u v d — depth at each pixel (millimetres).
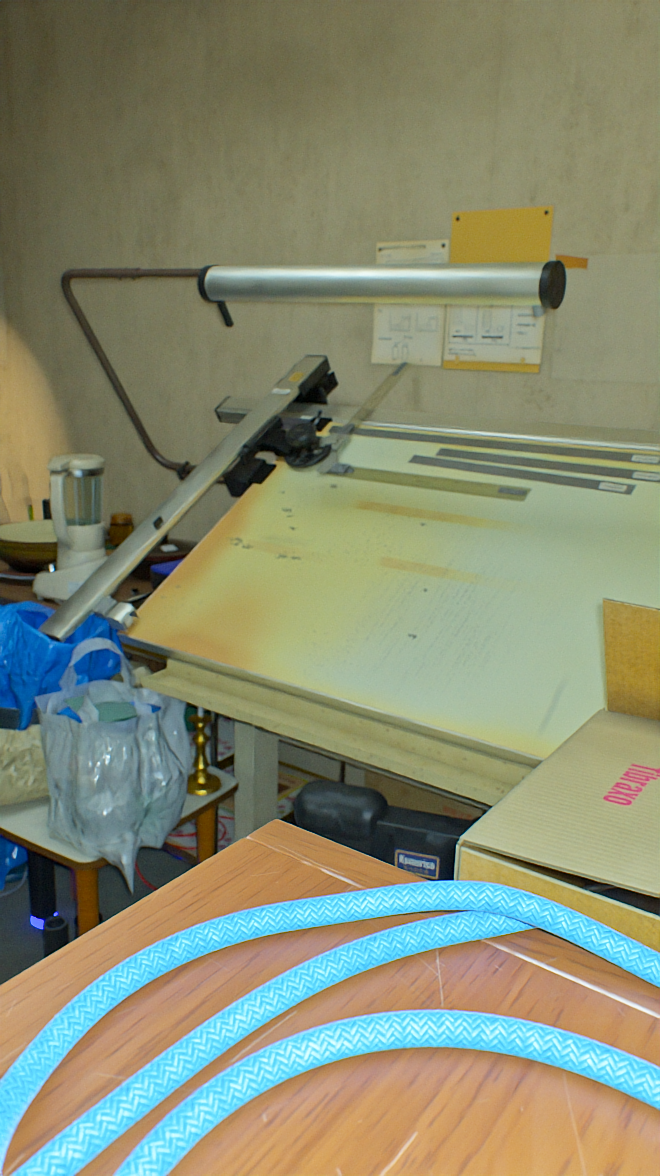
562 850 786
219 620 1872
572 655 1537
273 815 2312
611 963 303
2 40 3119
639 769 938
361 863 356
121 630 1926
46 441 3394
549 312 2201
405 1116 241
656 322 2063
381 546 1893
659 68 1964
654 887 728
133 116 2846
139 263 2950
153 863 2596
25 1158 226
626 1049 266
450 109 2249
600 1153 232
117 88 2862
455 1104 245
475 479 1966
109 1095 234
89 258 3078
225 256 2741
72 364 3229
